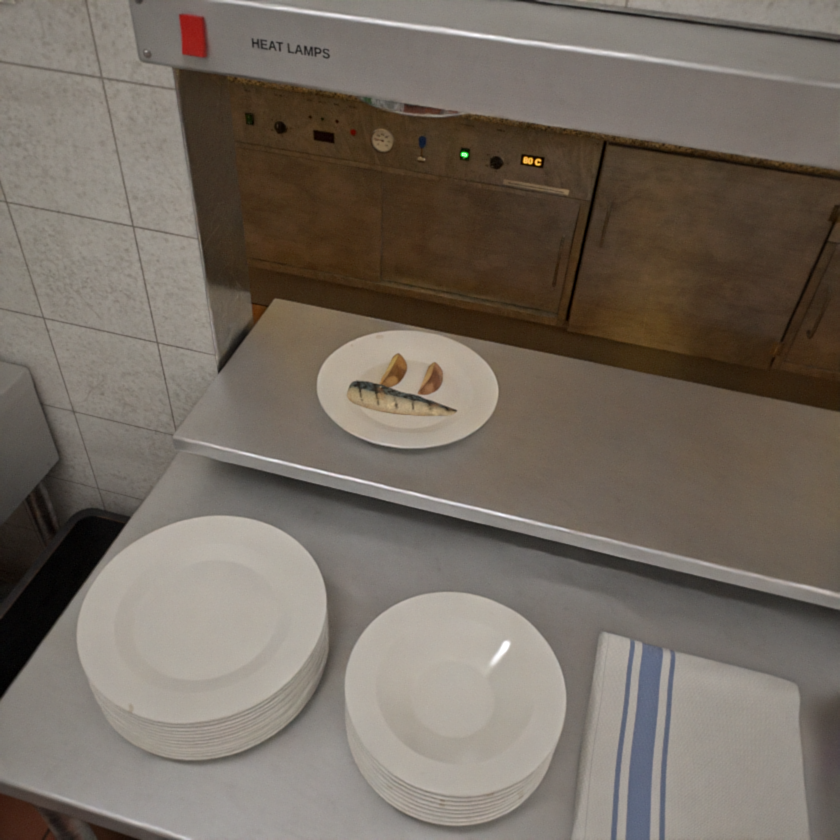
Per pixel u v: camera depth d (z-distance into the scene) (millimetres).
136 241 1119
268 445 1105
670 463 1118
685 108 701
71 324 1264
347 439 1122
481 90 738
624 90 705
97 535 1535
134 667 840
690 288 2468
